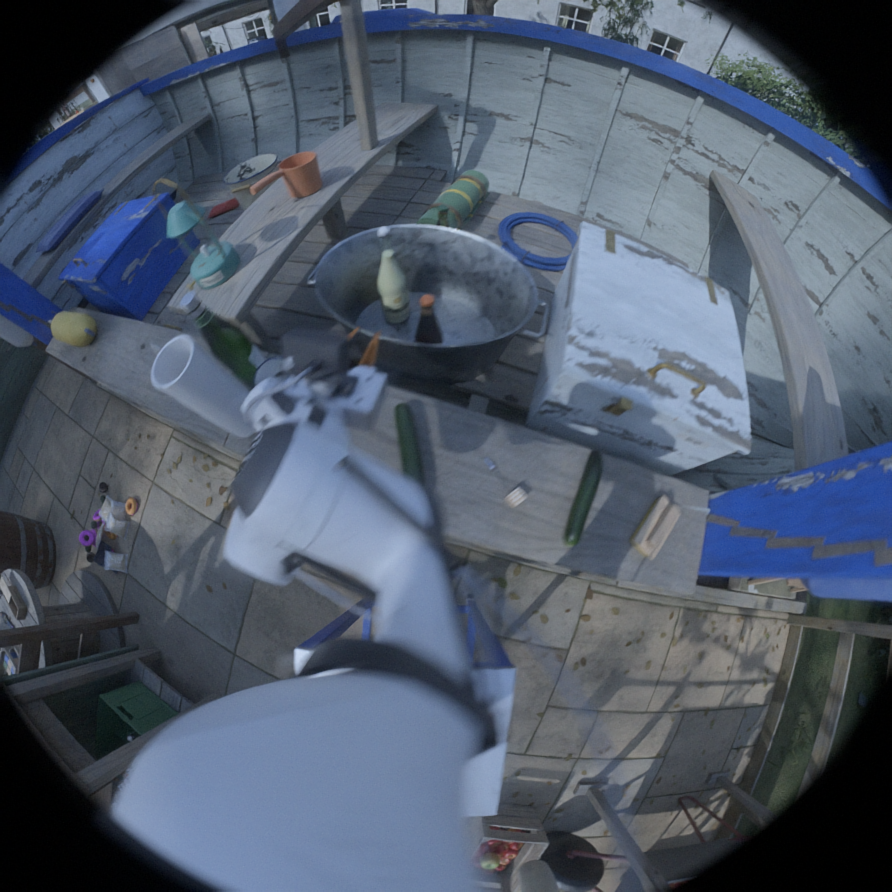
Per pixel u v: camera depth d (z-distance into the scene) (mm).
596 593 1312
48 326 721
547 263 971
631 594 1299
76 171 709
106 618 951
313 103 1017
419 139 1131
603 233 645
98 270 657
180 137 940
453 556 232
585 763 1019
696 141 713
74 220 676
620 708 1113
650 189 983
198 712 55
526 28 567
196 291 611
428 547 233
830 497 276
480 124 1018
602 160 982
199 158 1261
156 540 1324
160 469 1447
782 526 363
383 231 608
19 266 655
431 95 940
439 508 272
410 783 54
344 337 305
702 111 603
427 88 917
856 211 451
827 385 444
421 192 1131
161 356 404
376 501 234
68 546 1249
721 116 574
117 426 1521
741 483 790
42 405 1572
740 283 997
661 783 921
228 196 1199
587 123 873
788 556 329
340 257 733
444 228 725
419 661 108
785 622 1170
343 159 784
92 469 1424
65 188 704
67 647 817
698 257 1050
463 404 1073
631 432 639
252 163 954
